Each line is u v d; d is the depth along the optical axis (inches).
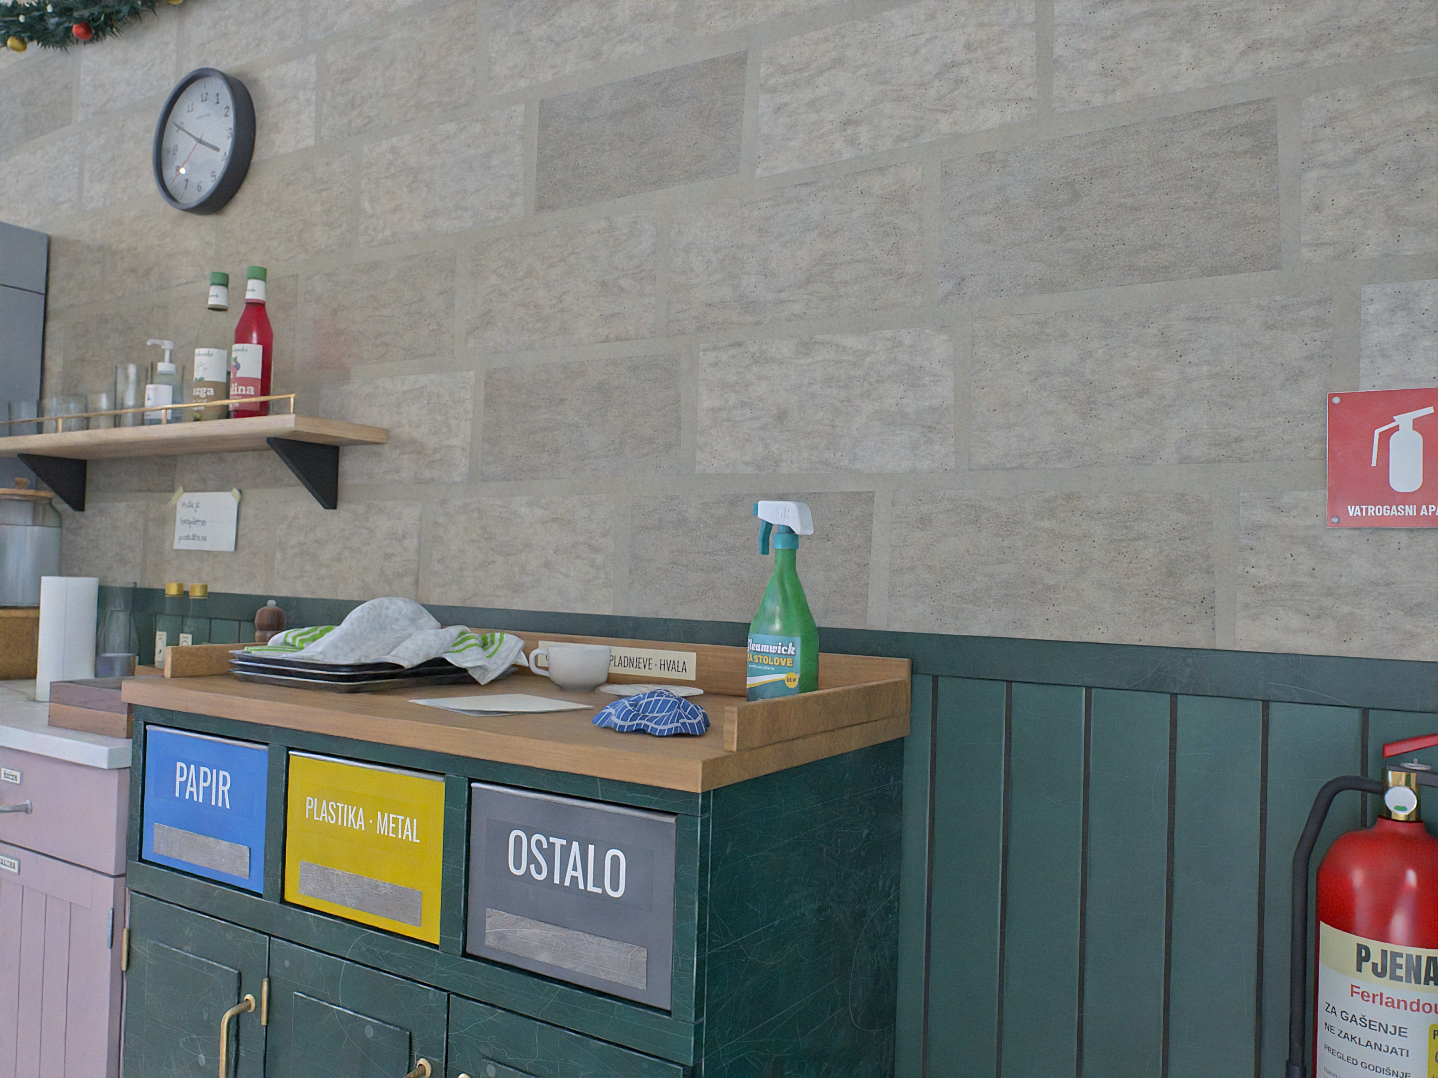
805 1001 48.36
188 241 94.02
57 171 106.21
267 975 53.76
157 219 96.72
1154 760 51.42
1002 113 56.69
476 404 75.45
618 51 70.18
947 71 58.35
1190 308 51.49
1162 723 51.31
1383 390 46.95
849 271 60.90
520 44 74.69
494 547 73.88
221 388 83.38
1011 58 56.55
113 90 101.54
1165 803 51.09
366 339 81.49
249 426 75.53
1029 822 54.35
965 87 57.79
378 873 50.07
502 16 75.69
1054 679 53.70
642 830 42.50
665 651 64.93
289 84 87.75
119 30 97.90
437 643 60.81
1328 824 47.52
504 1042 45.51
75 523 101.56
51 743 64.82
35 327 104.63
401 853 49.32
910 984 57.21
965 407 57.14
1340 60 48.60
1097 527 53.32
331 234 84.18
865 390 60.12
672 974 41.57
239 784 55.63
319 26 85.87
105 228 101.26
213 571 90.19
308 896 52.54
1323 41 48.98
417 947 48.37
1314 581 48.28
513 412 73.58
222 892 55.79
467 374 75.98
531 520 72.29
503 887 46.09
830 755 49.47
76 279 103.25
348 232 83.18
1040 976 53.73
